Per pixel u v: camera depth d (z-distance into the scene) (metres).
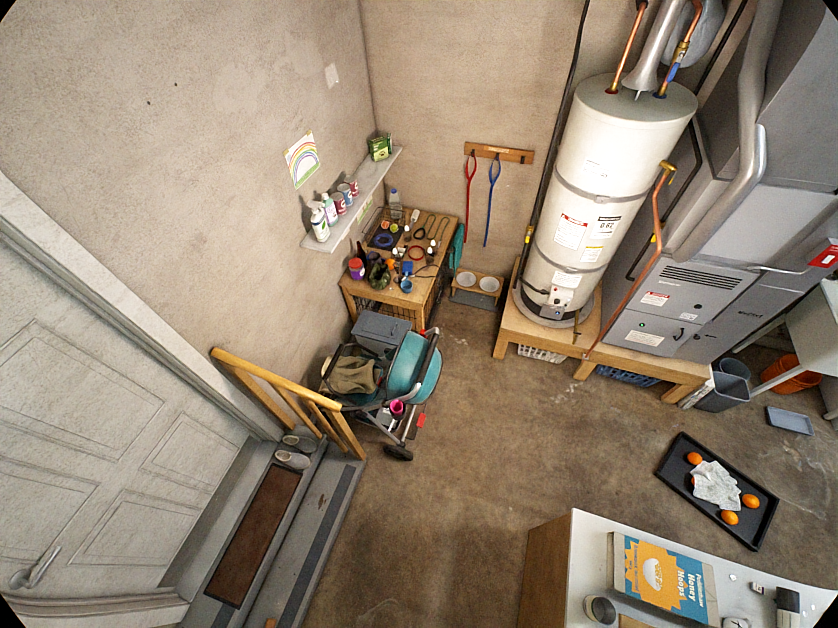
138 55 1.015
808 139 1.307
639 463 2.437
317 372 2.569
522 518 2.265
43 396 1.064
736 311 1.957
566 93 1.506
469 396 2.776
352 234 2.592
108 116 0.979
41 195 0.884
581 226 1.918
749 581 1.347
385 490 2.392
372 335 2.544
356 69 2.117
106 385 1.232
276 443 2.241
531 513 2.280
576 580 1.365
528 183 2.510
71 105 0.899
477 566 2.124
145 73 1.042
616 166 1.615
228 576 1.837
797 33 1.188
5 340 0.955
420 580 2.093
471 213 2.873
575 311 2.556
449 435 2.600
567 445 2.526
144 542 1.549
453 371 2.910
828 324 2.122
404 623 1.981
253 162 1.516
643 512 2.262
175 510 1.682
